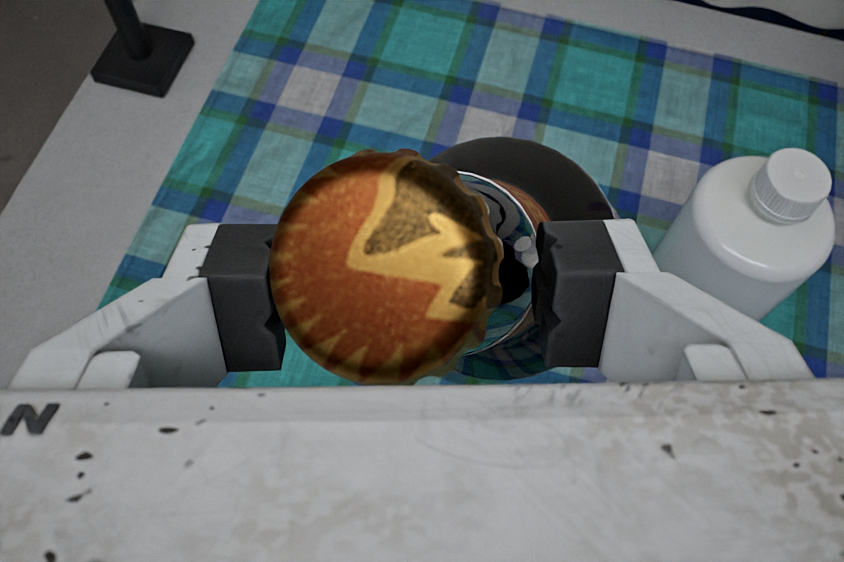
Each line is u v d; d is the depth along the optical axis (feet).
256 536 0.181
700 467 0.197
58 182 1.695
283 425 0.211
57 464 0.200
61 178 1.700
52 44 5.587
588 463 0.199
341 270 0.306
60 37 5.618
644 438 0.206
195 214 1.659
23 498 0.190
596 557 0.176
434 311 0.295
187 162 1.720
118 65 1.798
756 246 1.105
